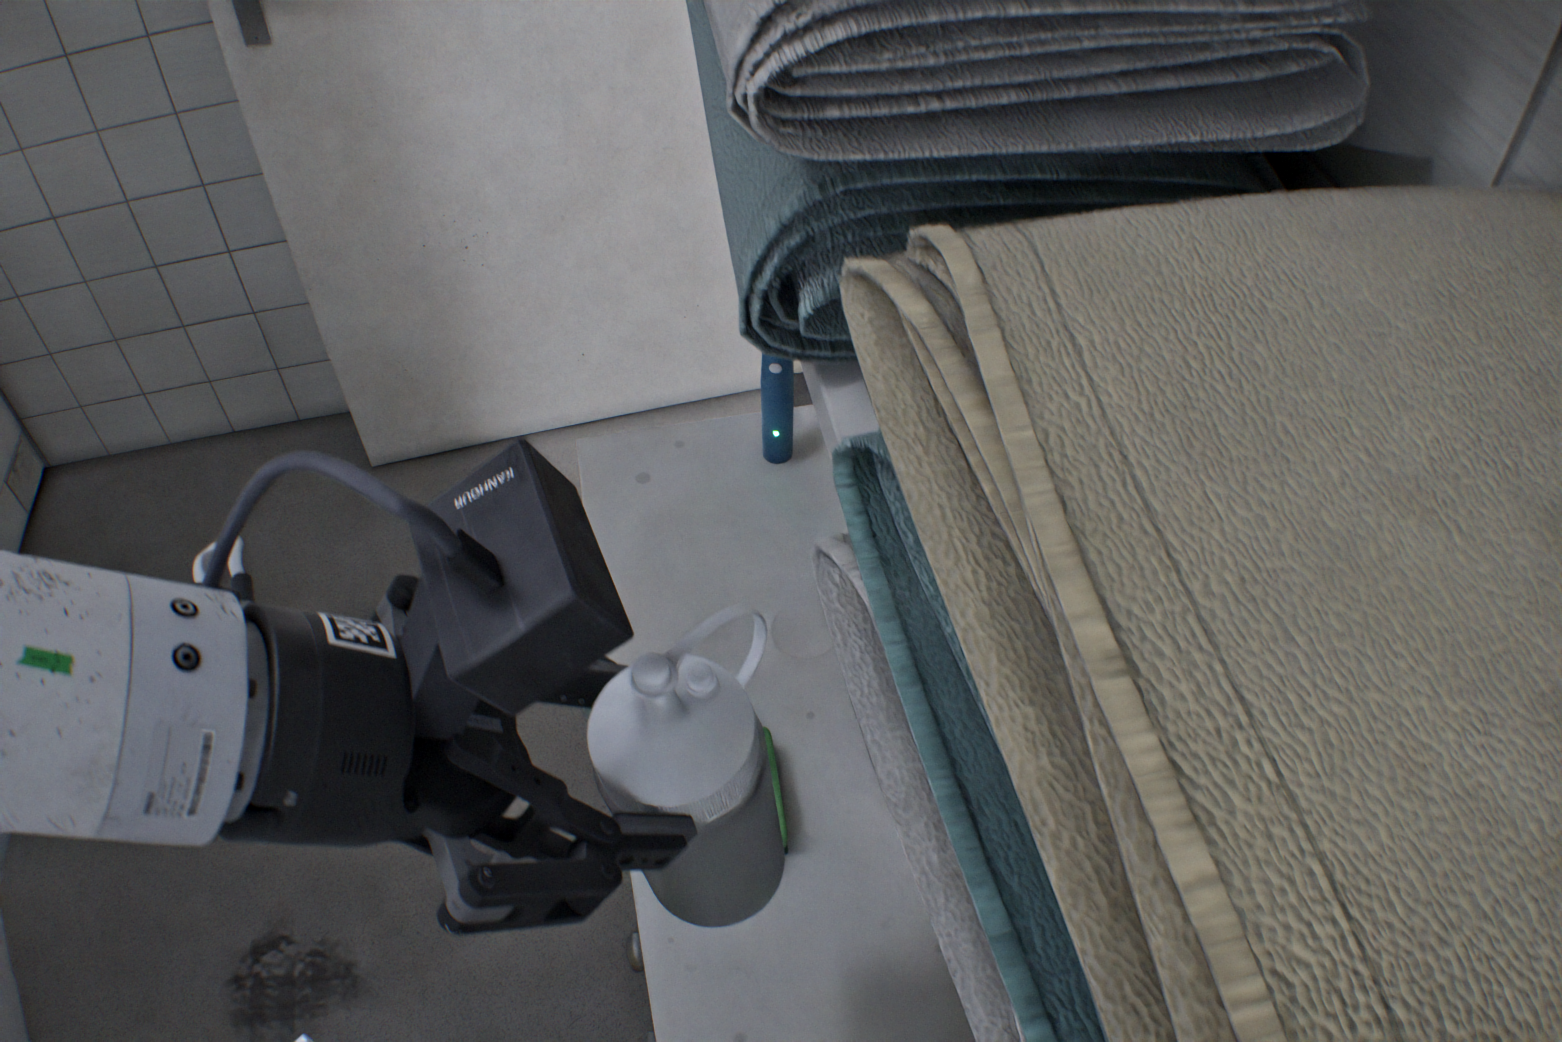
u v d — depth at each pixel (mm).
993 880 238
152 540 2040
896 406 254
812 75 354
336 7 1455
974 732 264
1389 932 144
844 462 310
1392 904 147
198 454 2189
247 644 297
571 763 1761
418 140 1663
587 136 1750
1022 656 211
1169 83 368
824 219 386
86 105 1604
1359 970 141
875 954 724
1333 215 258
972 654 212
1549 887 149
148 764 269
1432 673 173
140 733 267
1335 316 230
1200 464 203
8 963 291
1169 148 390
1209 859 150
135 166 1716
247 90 1504
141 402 2106
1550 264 250
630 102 1724
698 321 2122
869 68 344
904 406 254
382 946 1556
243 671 291
